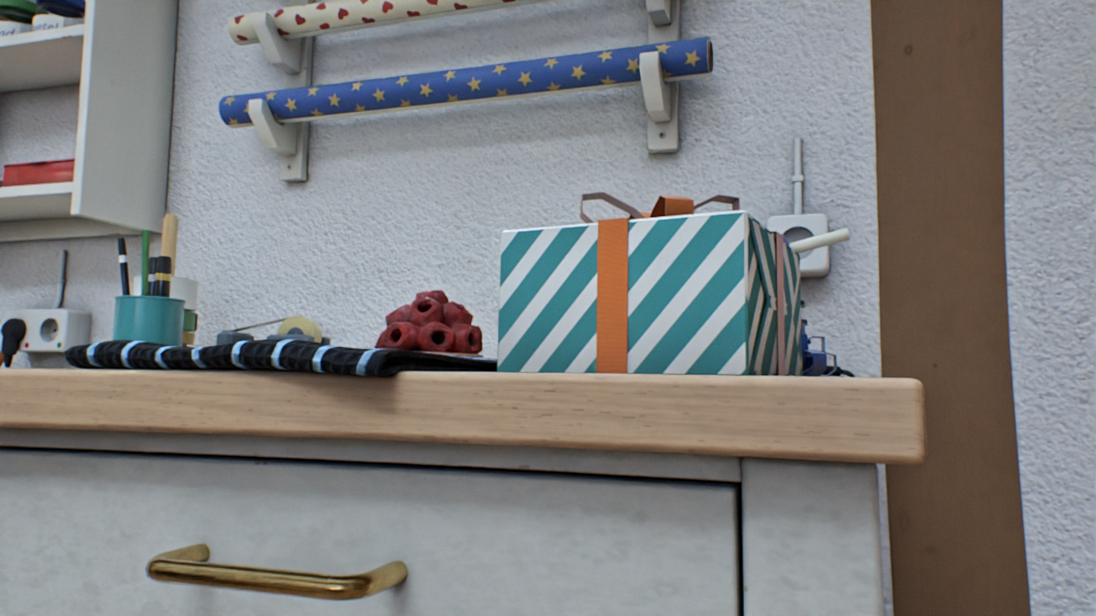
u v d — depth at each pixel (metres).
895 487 0.888
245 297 1.205
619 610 0.329
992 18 0.909
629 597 0.328
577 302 0.393
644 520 0.330
